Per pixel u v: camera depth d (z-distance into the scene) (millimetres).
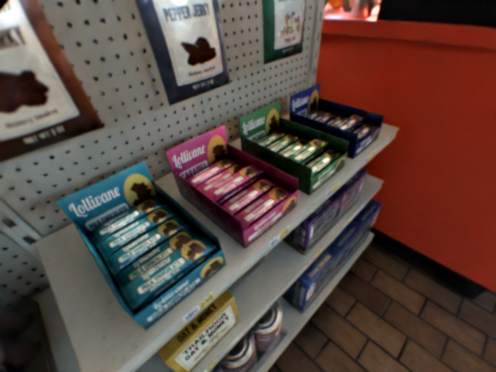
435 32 591
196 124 596
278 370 790
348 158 603
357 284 999
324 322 894
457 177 742
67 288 373
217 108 618
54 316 461
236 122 690
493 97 591
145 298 300
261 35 606
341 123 623
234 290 567
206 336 419
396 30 644
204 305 371
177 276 326
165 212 427
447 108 669
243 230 395
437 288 968
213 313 408
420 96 700
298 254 633
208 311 410
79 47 374
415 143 777
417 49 648
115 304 350
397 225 994
